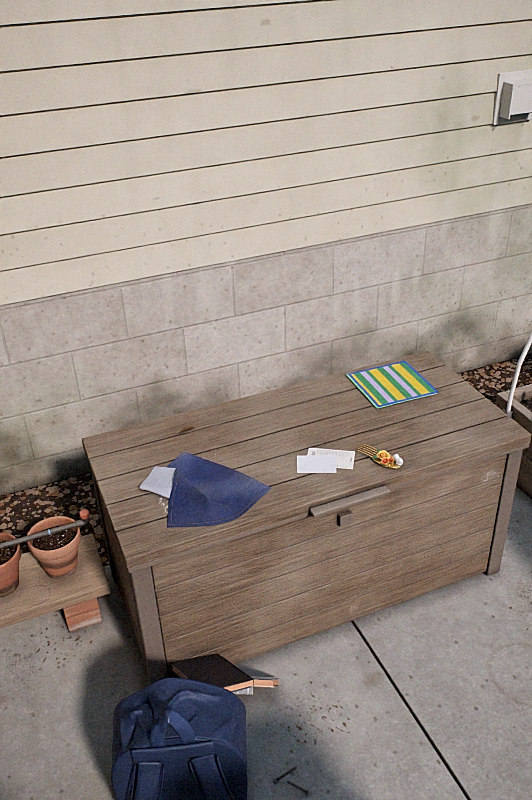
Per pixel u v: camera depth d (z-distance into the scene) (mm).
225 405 2272
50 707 2049
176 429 2175
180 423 2200
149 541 1794
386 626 2244
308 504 1893
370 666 2128
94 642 2226
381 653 2164
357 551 2089
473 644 2180
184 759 1593
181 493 1920
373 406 2244
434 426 2150
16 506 2747
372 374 2385
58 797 1840
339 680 2093
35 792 1853
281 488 1942
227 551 1889
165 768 1604
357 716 1999
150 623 1900
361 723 1982
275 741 1946
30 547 2142
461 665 2122
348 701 2037
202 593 1929
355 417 2199
